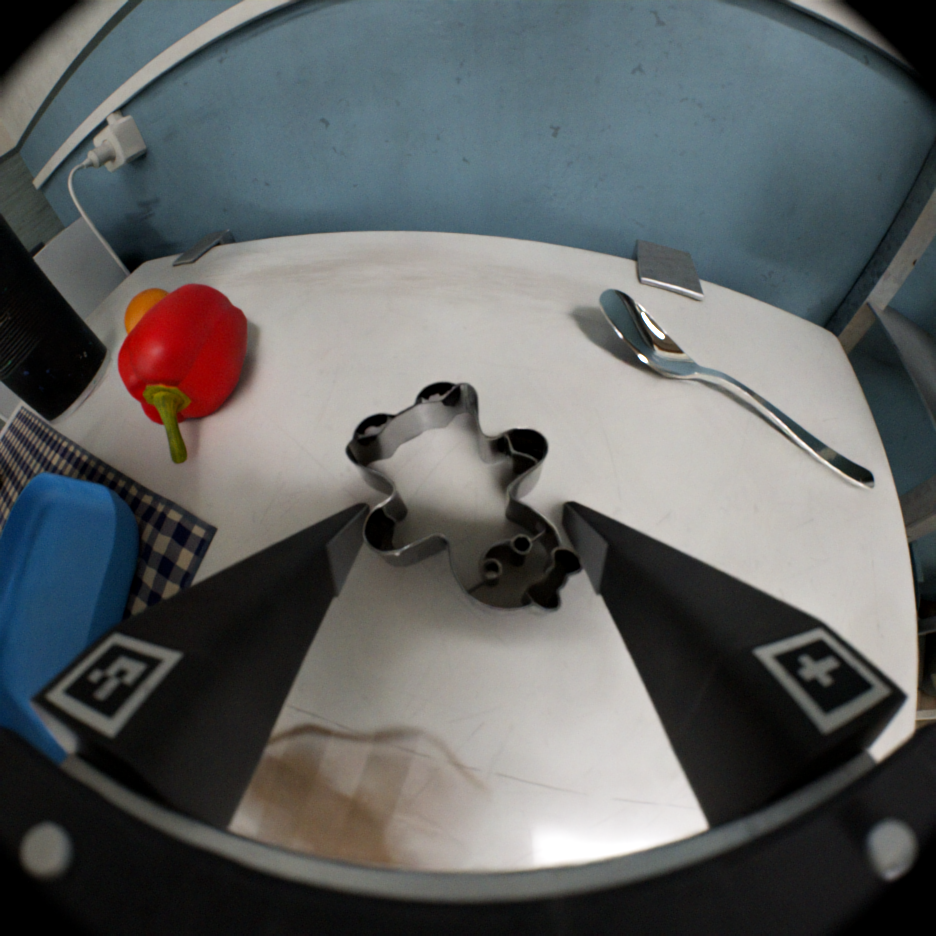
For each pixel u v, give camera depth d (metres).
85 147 0.263
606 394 0.175
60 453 0.190
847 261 0.204
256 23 0.157
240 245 0.324
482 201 0.328
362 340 0.207
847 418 0.159
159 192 0.364
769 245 0.243
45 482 0.156
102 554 0.144
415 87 0.227
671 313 0.208
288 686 0.065
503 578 0.134
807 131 0.135
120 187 0.349
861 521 0.126
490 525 0.145
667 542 0.135
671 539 0.136
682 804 0.083
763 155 0.176
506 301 0.217
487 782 0.097
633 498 0.146
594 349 0.192
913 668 0.080
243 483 0.163
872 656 0.092
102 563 0.141
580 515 0.120
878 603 0.103
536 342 0.196
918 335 0.179
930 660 0.482
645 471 0.152
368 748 0.105
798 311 0.281
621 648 0.117
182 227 0.430
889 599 0.102
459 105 0.237
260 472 0.166
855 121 0.099
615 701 0.108
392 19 0.164
